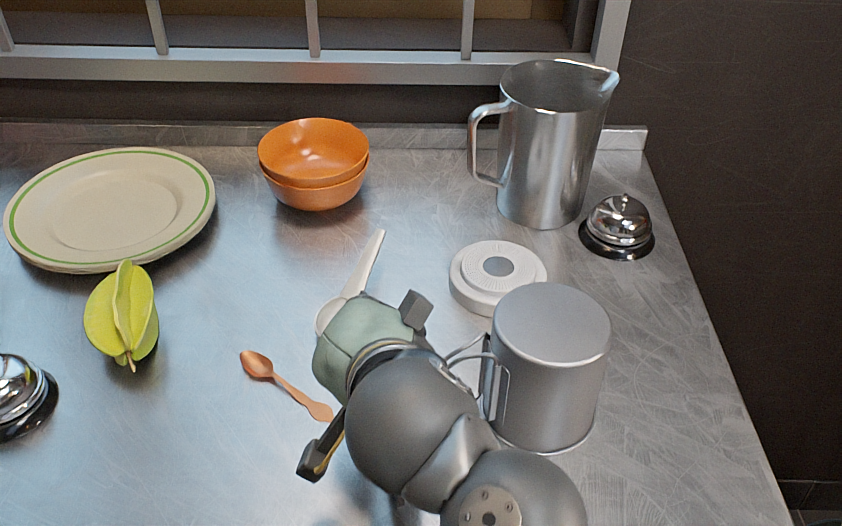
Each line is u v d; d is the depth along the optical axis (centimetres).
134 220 86.2
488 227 87.5
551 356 58.2
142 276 74.3
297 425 66.6
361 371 49.0
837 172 104.0
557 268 82.4
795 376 131.3
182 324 75.6
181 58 90.0
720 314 121.6
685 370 71.8
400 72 90.8
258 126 97.6
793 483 151.2
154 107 97.5
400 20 98.1
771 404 136.3
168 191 90.3
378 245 79.0
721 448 65.4
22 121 97.6
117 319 68.0
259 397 68.9
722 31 90.9
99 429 66.2
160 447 64.8
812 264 114.7
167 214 87.1
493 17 98.5
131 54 90.5
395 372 41.9
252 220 88.0
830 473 150.0
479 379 66.2
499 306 62.2
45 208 86.1
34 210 85.4
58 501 61.0
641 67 93.8
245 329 75.1
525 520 35.9
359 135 89.6
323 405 68.1
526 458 38.4
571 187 83.6
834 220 109.3
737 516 60.6
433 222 88.1
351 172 84.3
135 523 59.6
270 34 94.6
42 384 67.1
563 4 97.5
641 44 91.9
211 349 73.1
